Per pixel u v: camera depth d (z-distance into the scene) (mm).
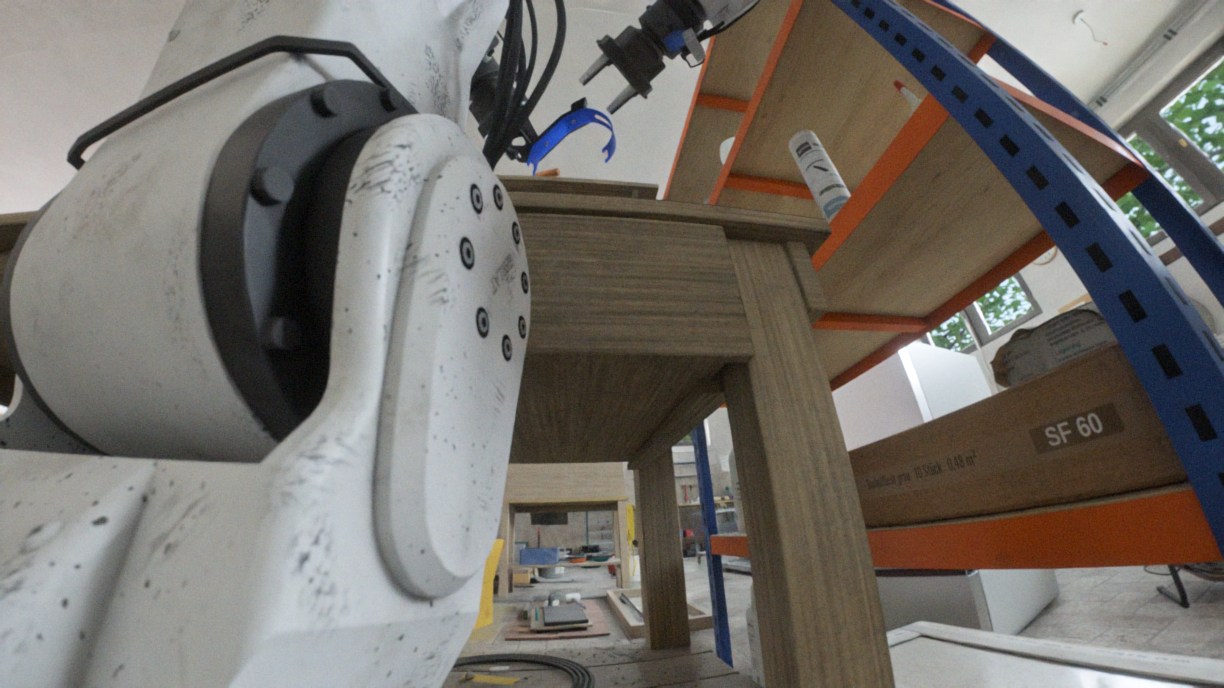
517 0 198
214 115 76
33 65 1401
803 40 556
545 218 336
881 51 562
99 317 65
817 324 659
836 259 524
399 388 76
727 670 493
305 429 61
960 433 300
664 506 758
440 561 74
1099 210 174
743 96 1002
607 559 2826
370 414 71
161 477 51
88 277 64
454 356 93
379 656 63
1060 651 340
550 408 434
